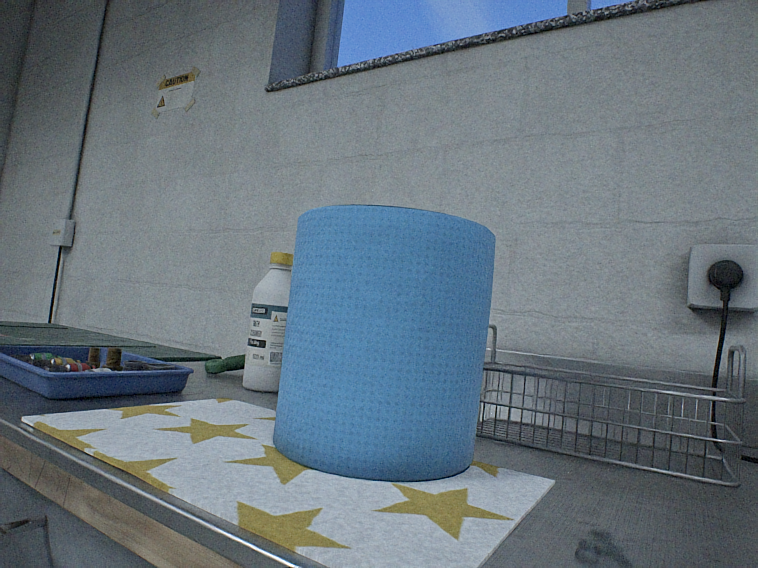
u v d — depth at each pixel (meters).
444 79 0.934
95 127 1.639
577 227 0.772
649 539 0.291
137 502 0.292
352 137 1.036
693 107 0.704
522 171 0.831
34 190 1.838
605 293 0.739
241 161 1.214
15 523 0.367
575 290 0.762
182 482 0.305
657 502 0.363
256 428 0.462
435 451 0.357
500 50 0.879
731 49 0.685
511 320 0.810
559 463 0.455
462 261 0.370
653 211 0.717
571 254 0.772
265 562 0.234
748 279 0.608
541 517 0.314
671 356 0.682
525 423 0.623
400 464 0.345
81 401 0.505
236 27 1.295
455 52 0.929
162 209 1.368
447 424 0.362
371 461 0.343
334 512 0.285
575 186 0.781
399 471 0.345
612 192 0.750
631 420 0.680
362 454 0.344
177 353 1.062
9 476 0.428
